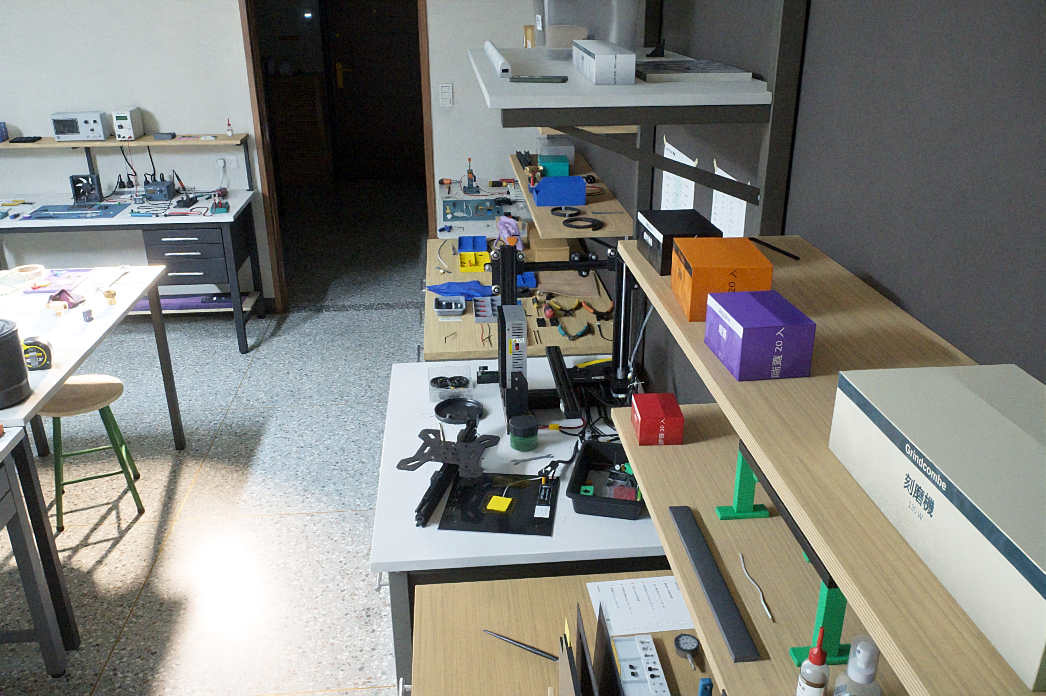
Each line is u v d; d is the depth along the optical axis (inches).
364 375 172.15
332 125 329.13
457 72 186.73
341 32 317.39
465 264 135.98
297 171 321.99
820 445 31.48
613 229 103.11
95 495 132.67
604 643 47.38
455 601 63.74
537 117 55.01
